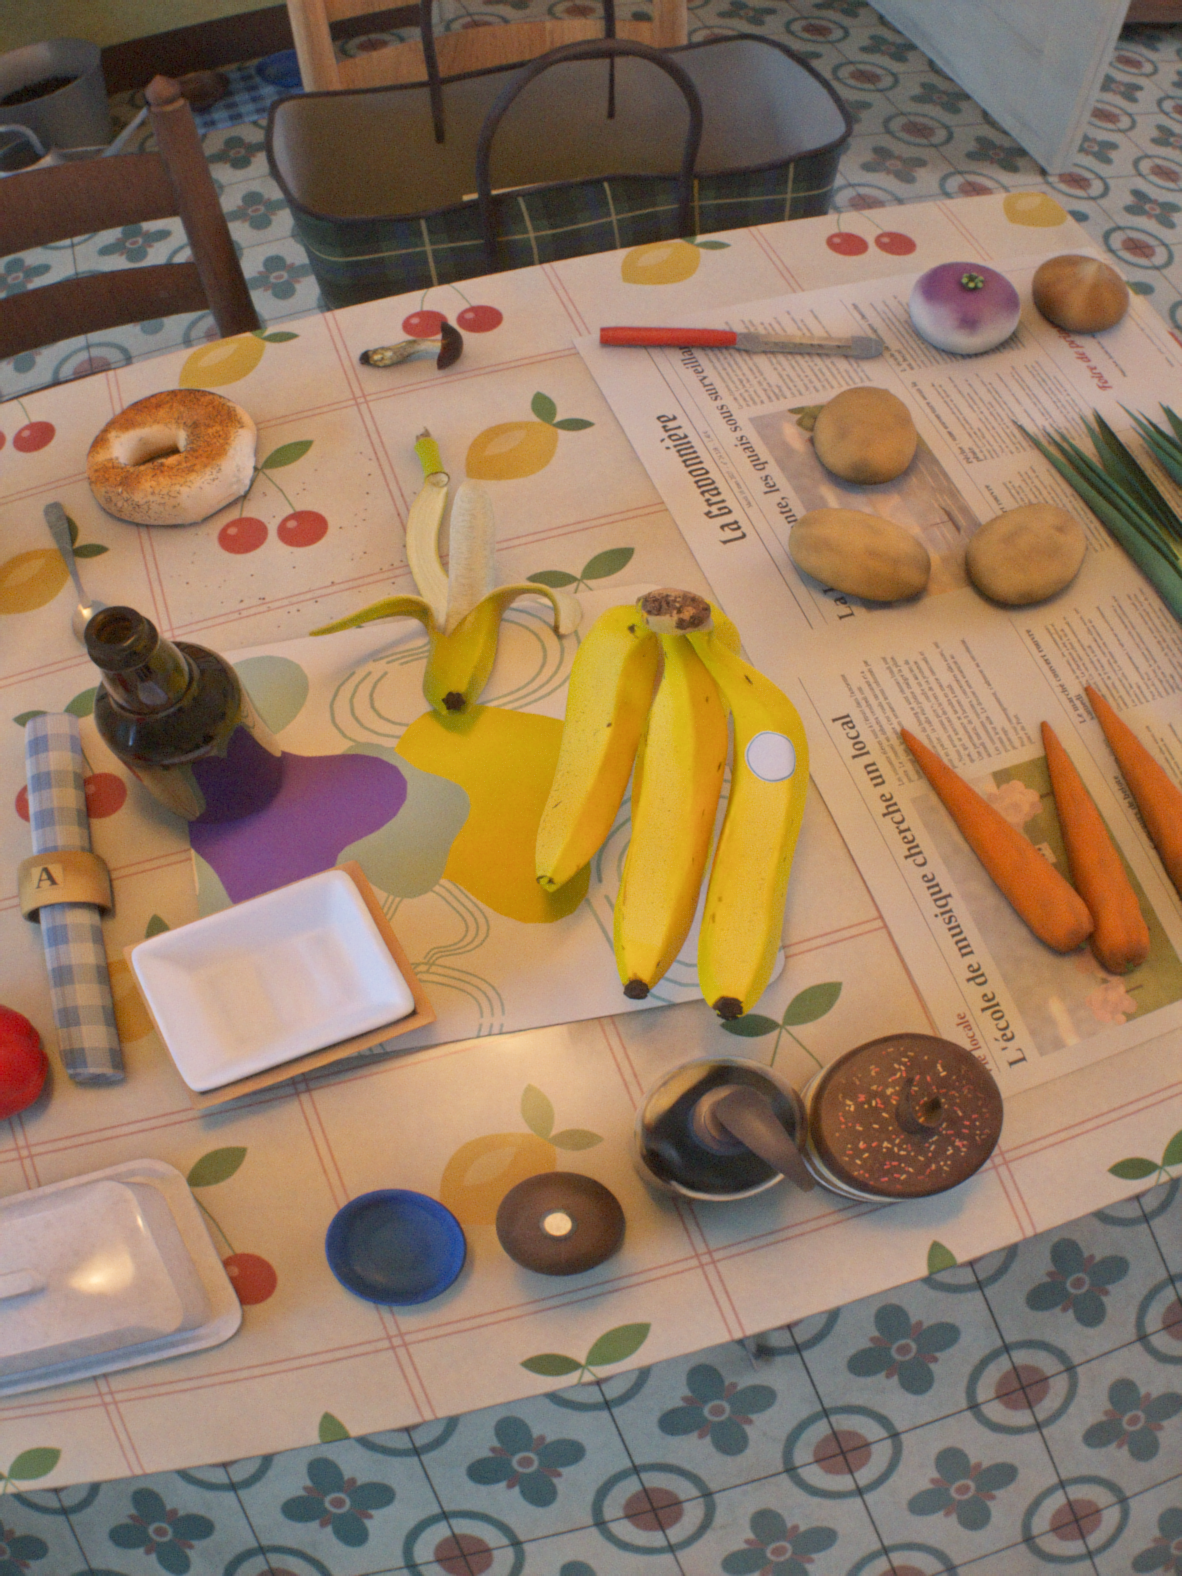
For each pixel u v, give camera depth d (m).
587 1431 1.194
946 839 0.681
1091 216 1.934
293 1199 0.604
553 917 0.662
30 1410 0.551
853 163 1.977
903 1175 0.537
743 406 0.805
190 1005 0.613
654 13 1.048
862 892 0.671
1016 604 0.743
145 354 1.797
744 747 0.610
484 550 0.694
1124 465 0.783
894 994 0.647
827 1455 1.177
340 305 0.976
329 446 0.795
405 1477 1.170
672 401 0.807
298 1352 0.571
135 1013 0.644
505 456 0.790
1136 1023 0.636
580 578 0.751
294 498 0.778
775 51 0.969
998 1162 0.609
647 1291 0.585
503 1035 0.641
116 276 0.912
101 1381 0.560
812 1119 0.552
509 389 0.813
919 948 0.656
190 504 0.744
